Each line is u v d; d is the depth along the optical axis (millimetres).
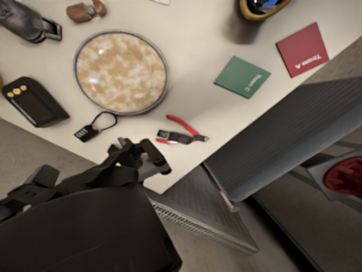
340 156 387
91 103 263
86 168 453
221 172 285
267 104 247
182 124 262
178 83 240
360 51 773
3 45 230
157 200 390
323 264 500
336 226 547
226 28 206
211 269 368
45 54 232
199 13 200
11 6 180
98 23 211
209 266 373
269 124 268
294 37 204
